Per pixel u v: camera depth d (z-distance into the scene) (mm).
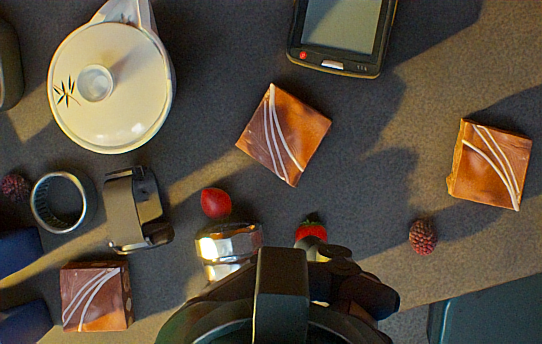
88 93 443
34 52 524
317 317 189
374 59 464
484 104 483
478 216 494
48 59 523
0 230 548
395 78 490
